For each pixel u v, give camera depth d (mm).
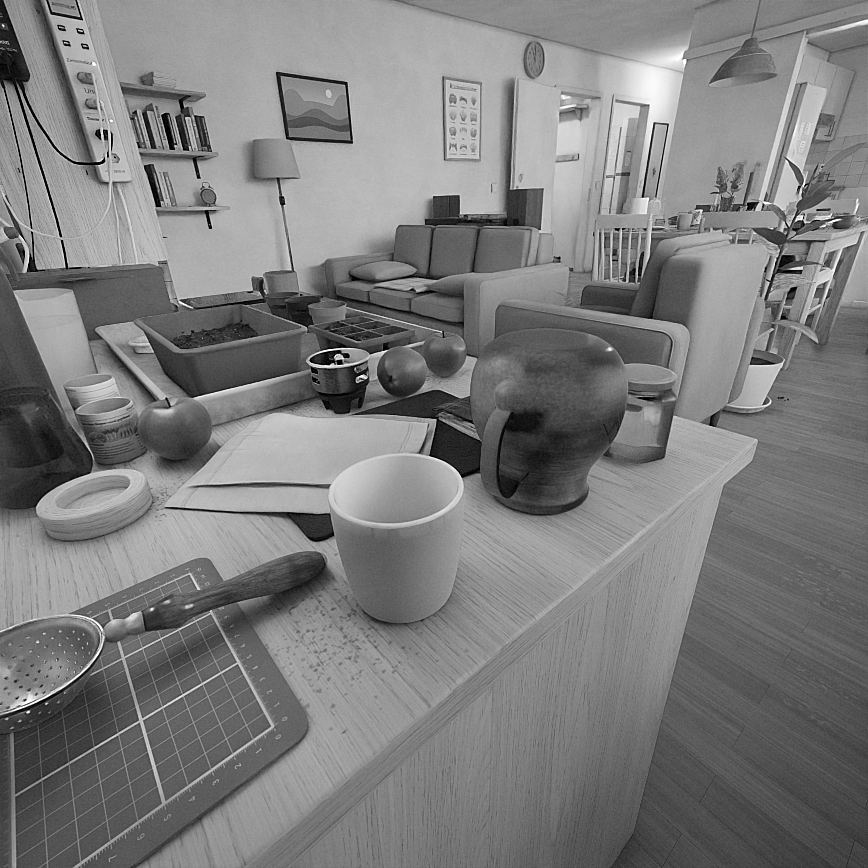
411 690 264
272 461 469
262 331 767
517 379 352
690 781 903
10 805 222
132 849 204
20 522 423
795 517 1604
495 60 4787
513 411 353
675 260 1580
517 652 302
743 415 2334
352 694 263
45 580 355
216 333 772
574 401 344
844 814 858
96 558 375
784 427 2204
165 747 240
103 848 205
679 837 829
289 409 634
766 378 2272
